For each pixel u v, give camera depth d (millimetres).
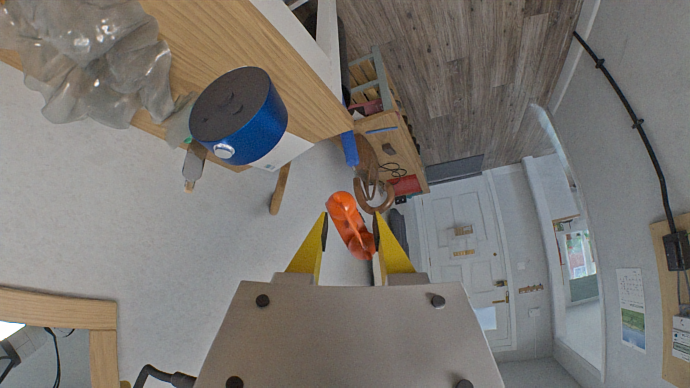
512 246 2068
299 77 266
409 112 1498
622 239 671
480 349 62
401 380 57
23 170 141
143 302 275
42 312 126
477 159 2158
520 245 2022
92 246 224
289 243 651
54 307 143
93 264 220
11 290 98
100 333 187
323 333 75
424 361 62
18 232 128
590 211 982
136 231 295
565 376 1046
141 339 251
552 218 1854
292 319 80
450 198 2599
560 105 1115
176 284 338
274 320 80
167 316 305
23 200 139
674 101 263
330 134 393
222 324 76
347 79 710
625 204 642
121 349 216
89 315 182
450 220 2532
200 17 169
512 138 1757
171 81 239
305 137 398
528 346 1637
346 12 821
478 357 59
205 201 435
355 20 860
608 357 639
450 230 2442
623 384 440
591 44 613
